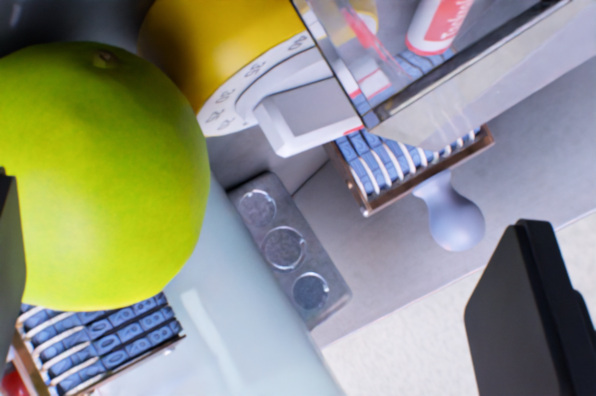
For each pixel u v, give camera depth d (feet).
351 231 1.952
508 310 0.477
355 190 1.319
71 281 0.626
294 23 0.682
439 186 1.314
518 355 0.457
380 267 1.915
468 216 1.290
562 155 1.375
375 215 1.853
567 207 1.409
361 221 1.905
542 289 0.449
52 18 0.654
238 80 0.716
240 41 0.680
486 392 0.498
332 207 1.977
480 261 1.635
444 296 2.053
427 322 2.151
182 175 0.636
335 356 2.604
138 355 1.127
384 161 1.311
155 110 0.621
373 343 2.398
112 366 1.047
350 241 1.972
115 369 1.108
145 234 0.626
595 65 1.261
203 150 0.675
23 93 0.598
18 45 0.665
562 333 0.425
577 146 1.344
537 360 0.433
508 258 0.484
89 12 0.677
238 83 0.724
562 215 1.425
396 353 2.322
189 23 0.693
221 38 0.681
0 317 0.439
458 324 2.052
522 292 0.460
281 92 0.758
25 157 0.586
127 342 1.063
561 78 1.319
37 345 1.042
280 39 0.684
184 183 0.640
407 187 1.312
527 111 1.398
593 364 0.414
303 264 1.598
